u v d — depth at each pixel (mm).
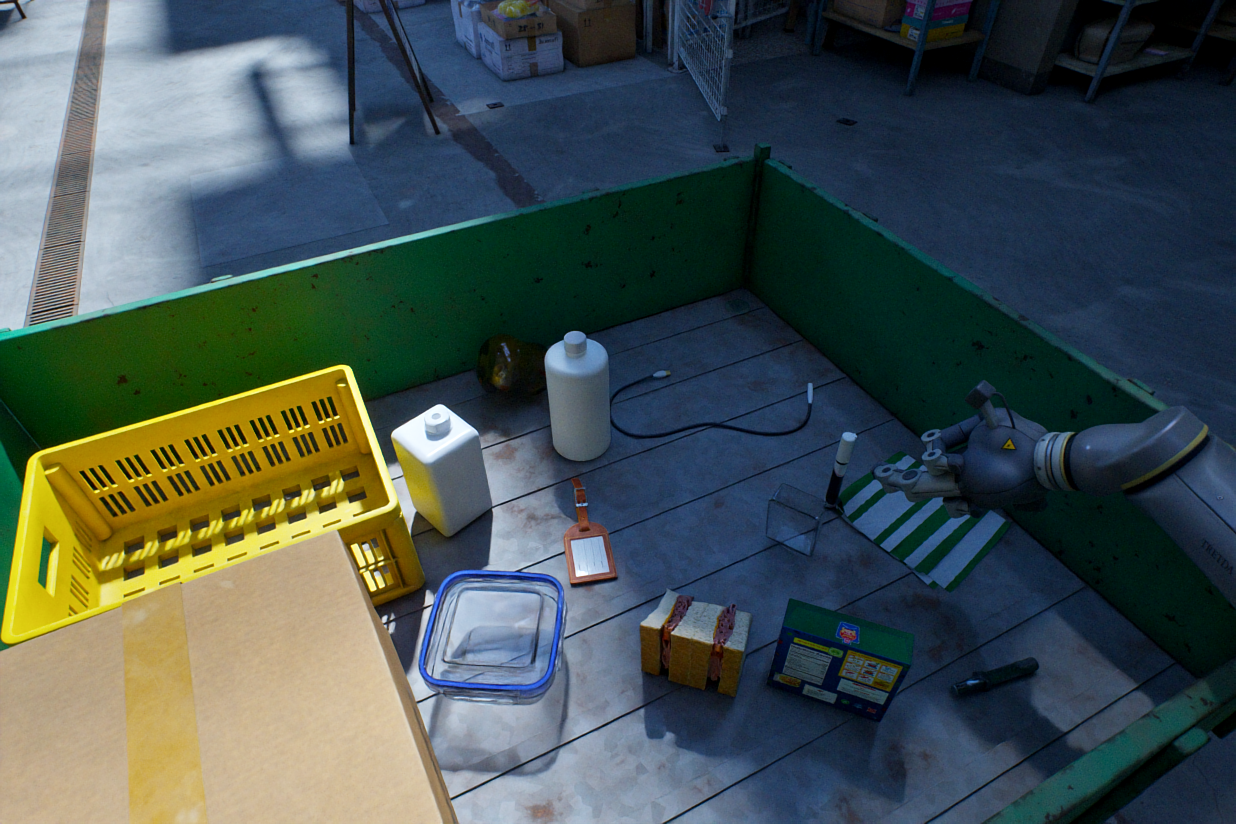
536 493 1059
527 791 754
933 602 913
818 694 806
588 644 879
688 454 1112
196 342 1015
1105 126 3466
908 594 922
